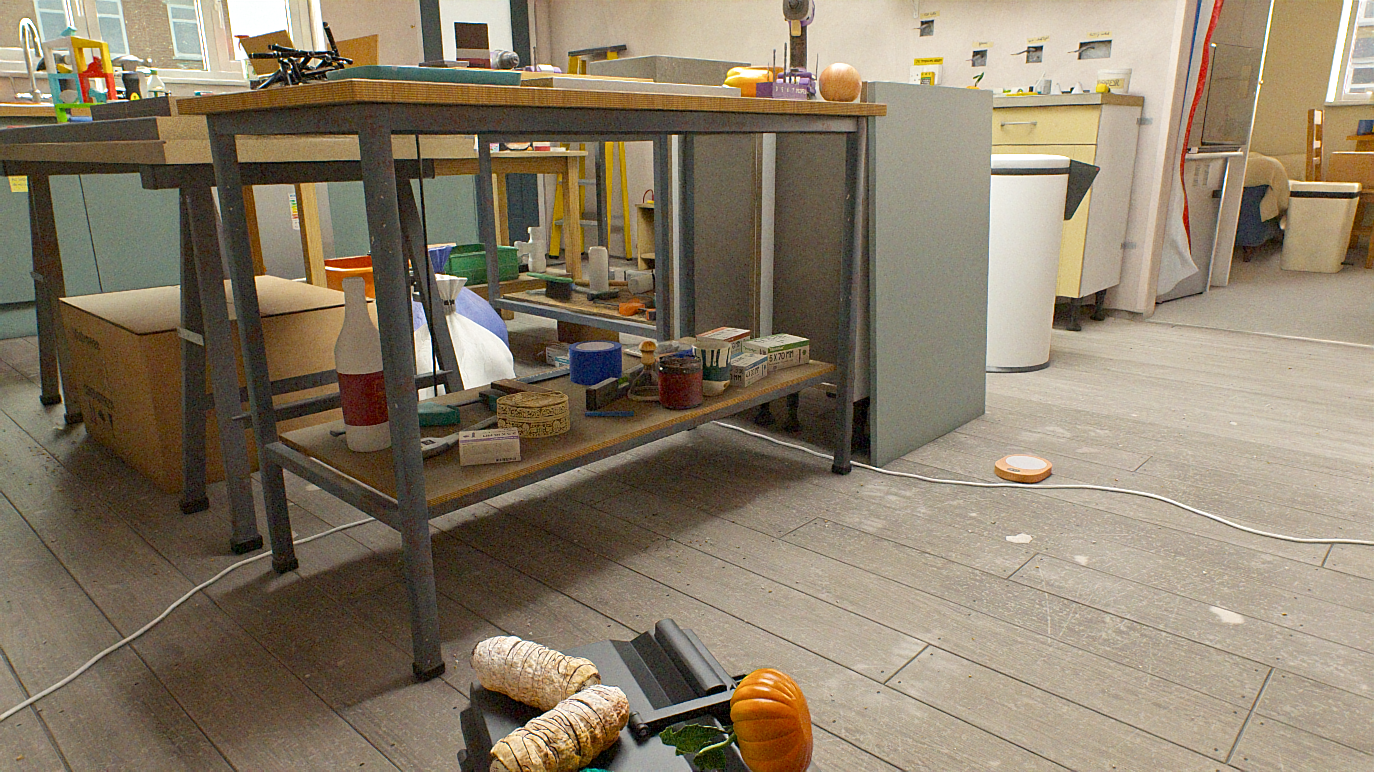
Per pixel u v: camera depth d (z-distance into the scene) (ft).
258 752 3.669
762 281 7.171
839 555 5.358
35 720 3.886
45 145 6.349
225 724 3.849
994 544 5.487
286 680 4.162
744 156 7.211
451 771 3.546
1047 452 7.106
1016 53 12.191
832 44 14.522
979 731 3.755
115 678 4.190
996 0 12.582
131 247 12.422
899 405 6.894
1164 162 11.563
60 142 6.102
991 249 9.256
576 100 4.046
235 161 4.602
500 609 4.779
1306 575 5.061
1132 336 11.225
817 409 8.285
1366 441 7.272
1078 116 10.667
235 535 5.443
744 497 6.248
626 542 5.565
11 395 9.025
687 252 7.280
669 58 5.942
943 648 4.376
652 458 7.040
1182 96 11.630
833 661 4.279
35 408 8.563
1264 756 3.585
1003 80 12.747
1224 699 3.951
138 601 4.900
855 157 6.013
